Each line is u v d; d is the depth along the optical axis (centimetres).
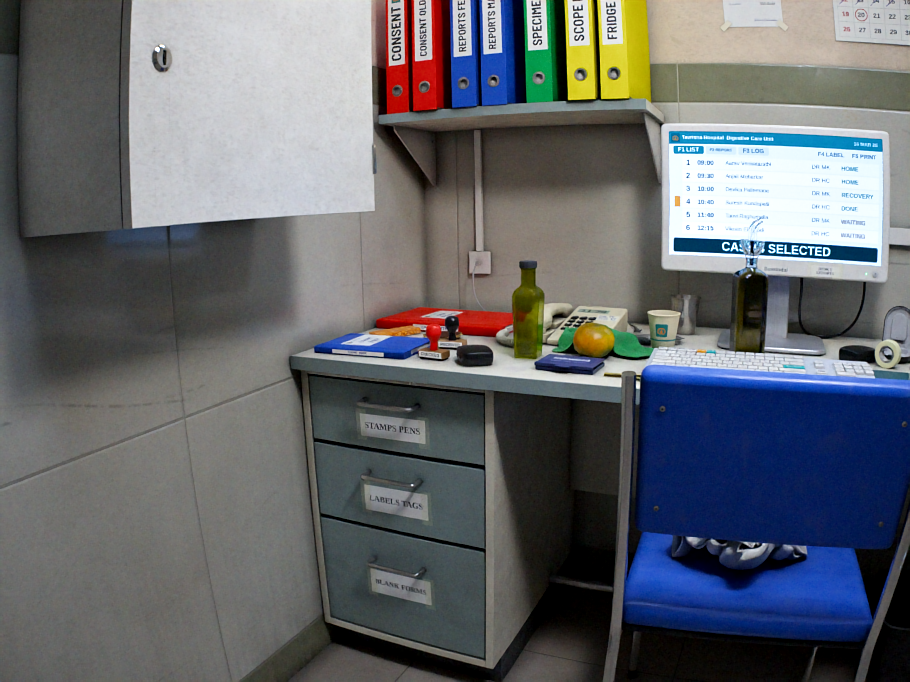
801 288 138.8
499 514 133.5
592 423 174.6
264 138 89.8
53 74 74.0
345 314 159.1
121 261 100.2
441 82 154.2
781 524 82.8
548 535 166.8
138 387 105.2
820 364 113.7
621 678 143.0
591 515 186.2
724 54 148.6
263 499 135.8
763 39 143.6
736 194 136.5
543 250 178.1
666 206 143.5
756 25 143.4
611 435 172.9
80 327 93.8
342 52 103.9
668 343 135.7
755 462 81.5
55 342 89.7
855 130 122.2
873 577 153.3
